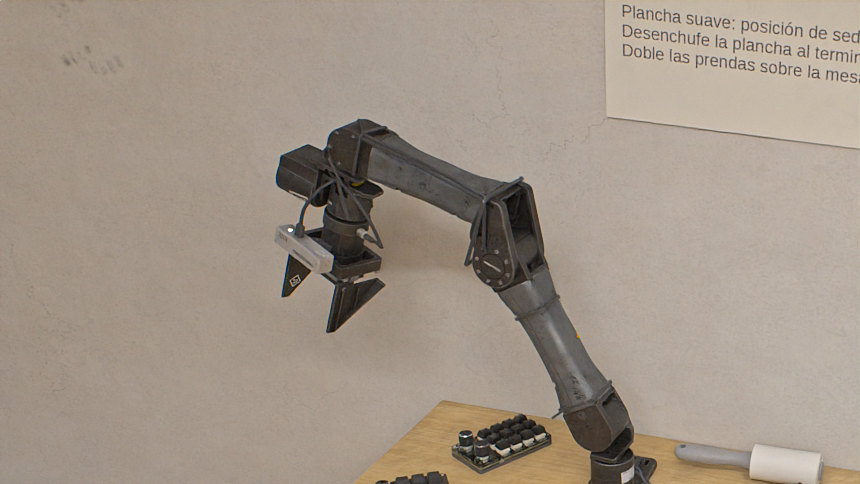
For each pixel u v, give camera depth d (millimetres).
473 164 1858
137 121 1955
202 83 1901
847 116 1697
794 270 1816
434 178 1666
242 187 1964
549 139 1813
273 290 2035
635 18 1704
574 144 1808
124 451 2258
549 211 1863
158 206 2015
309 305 2032
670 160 1786
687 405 1953
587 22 1726
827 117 1704
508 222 1653
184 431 2206
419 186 1676
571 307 1925
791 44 1672
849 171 1734
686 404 1953
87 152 2001
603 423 1750
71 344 2179
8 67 1966
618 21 1712
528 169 1841
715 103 1731
